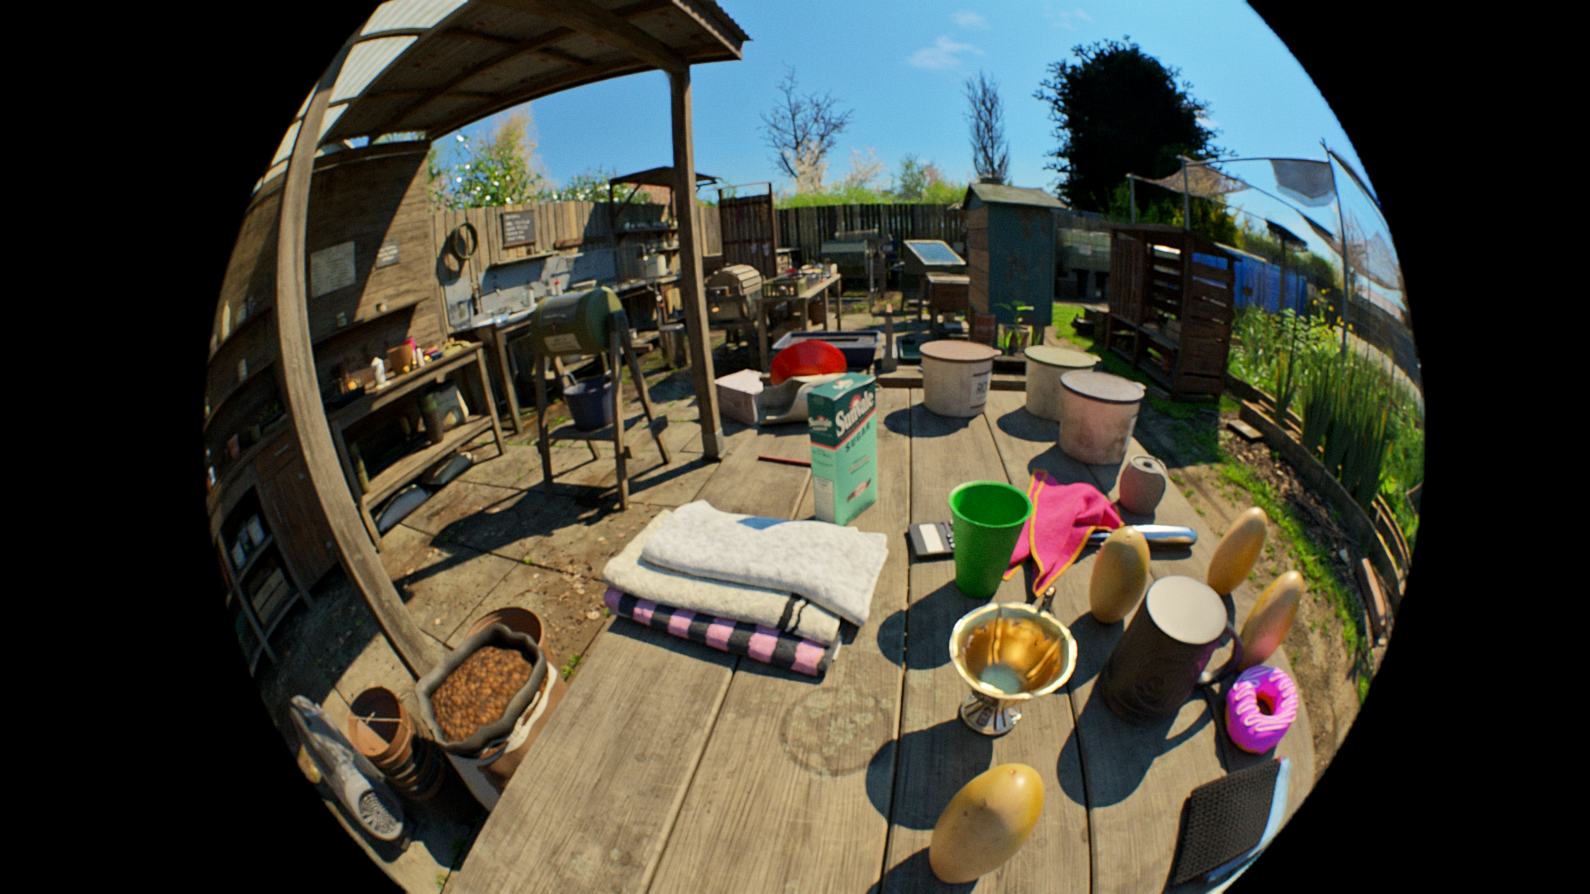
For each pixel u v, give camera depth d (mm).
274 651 671
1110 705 296
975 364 856
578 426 2183
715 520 523
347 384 1793
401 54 678
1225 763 190
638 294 5395
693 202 2056
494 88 1774
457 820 581
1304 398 1838
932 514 608
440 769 597
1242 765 172
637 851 215
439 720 549
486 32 1011
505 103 1908
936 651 397
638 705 348
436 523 1991
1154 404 3022
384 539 1802
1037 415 887
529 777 256
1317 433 1658
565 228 4202
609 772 279
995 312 2273
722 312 3845
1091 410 659
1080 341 4763
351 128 1148
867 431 588
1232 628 247
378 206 1816
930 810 250
